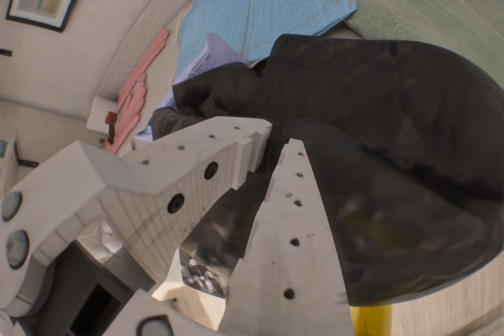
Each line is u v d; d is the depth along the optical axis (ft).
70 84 1.407
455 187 0.208
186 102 0.562
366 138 0.381
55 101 1.435
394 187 0.171
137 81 1.494
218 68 0.577
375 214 0.181
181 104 0.558
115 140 1.446
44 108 1.381
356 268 0.212
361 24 0.373
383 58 0.330
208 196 0.184
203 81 0.558
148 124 0.702
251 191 0.231
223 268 0.276
